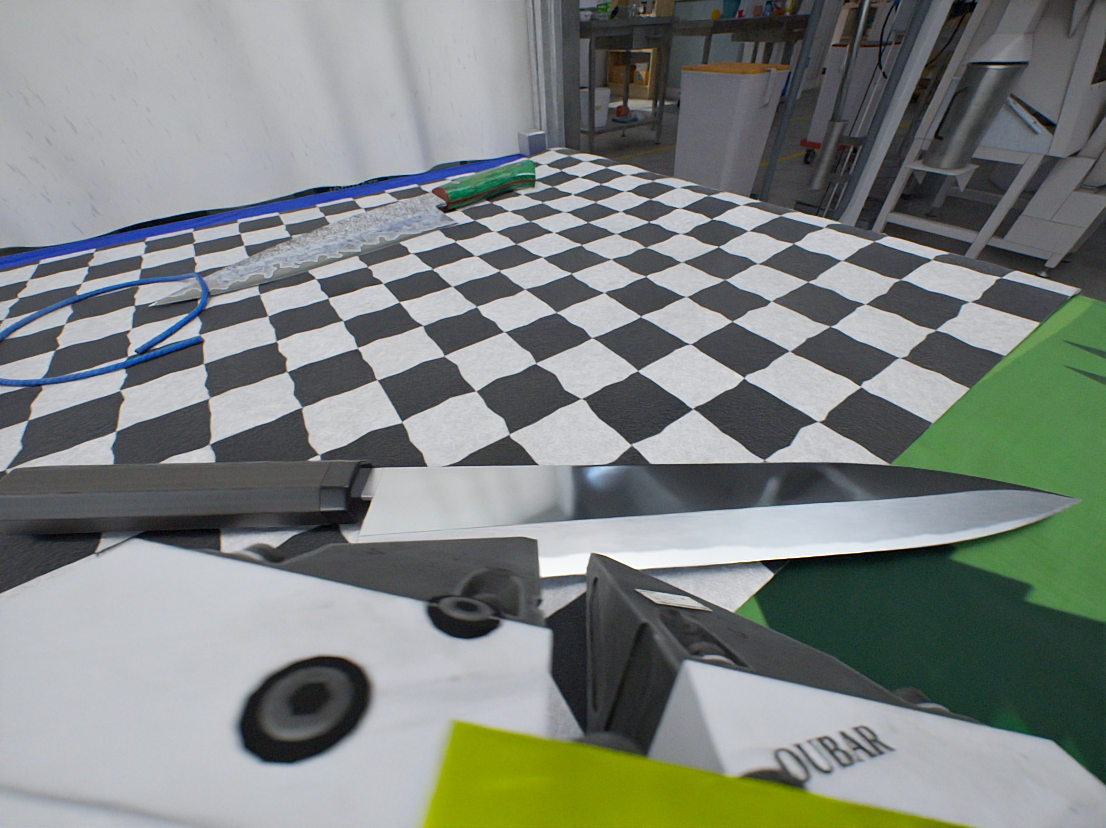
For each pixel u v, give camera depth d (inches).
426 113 20.63
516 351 9.15
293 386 8.55
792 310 9.94
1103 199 64.47
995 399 7.64
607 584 3.24
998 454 6.72
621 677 2.39
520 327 9.86
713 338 9.22
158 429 7.77
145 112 15.58
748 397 7.77
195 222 16.82
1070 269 74.92
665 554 5.15
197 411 8.10
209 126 16.36
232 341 9.91
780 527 5.37
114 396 8.54
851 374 8.14
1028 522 5.32
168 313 11.05
